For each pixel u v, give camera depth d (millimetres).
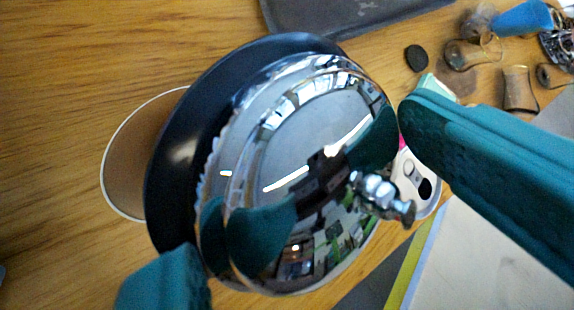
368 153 70
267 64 84
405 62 387
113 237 186
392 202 62
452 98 386
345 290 243
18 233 166
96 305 171
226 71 78
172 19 258
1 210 166
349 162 65
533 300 415
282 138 60
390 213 61
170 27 254
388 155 77
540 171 56
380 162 73
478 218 423
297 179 57
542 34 617
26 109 188
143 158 183
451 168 80
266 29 301
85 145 196
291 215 56
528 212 62
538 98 526
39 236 170
